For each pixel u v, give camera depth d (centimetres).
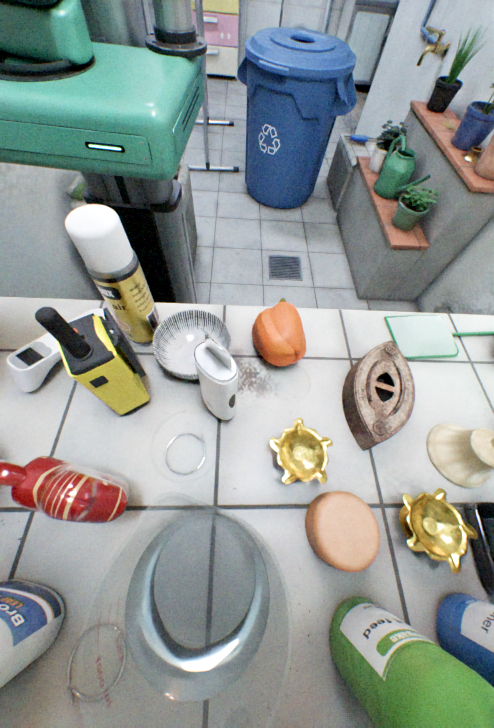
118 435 33.6
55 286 91.1
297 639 25.7
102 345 24.2
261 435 34.8
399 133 131.8
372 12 255.8
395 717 15.6
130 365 31.3
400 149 126.0
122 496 22.1
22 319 40.8
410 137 135.4
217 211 182.7
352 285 157.6
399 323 43.7
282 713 23.4
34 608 22.4
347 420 36.2
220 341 39.7
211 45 274.1
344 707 23.8
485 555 28.4
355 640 21.7
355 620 23.4
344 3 277.0
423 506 29.8
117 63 34.7
